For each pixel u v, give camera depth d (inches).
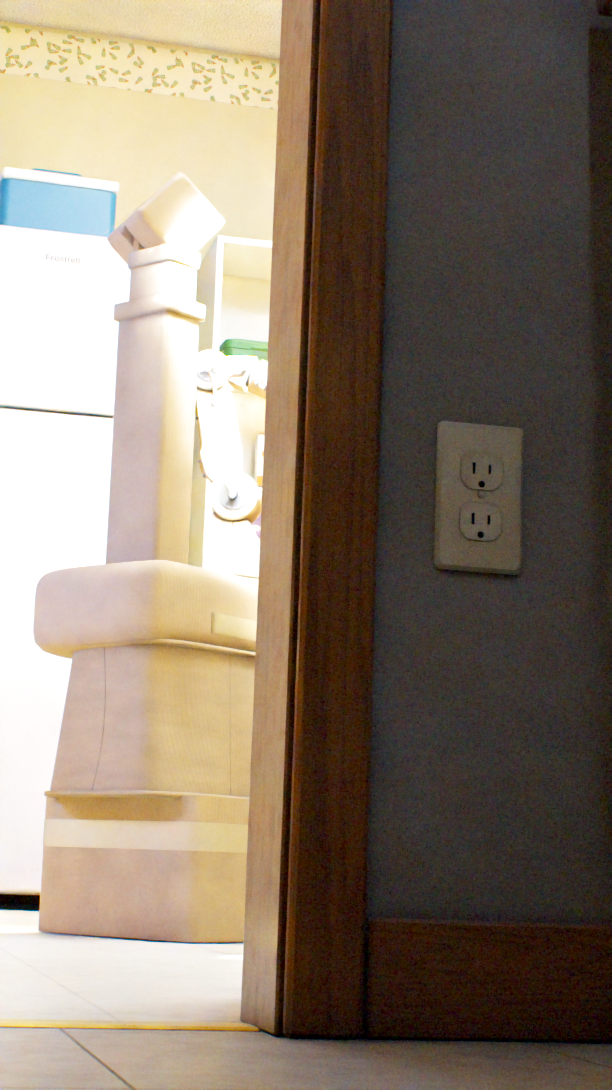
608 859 55.40
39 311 177.17
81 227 188.36
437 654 55.11
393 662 54.75
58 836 120.07
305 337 55.63
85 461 175.97
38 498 174.35
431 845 54.16
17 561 172.95
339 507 54.47
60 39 209.73
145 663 115.78
